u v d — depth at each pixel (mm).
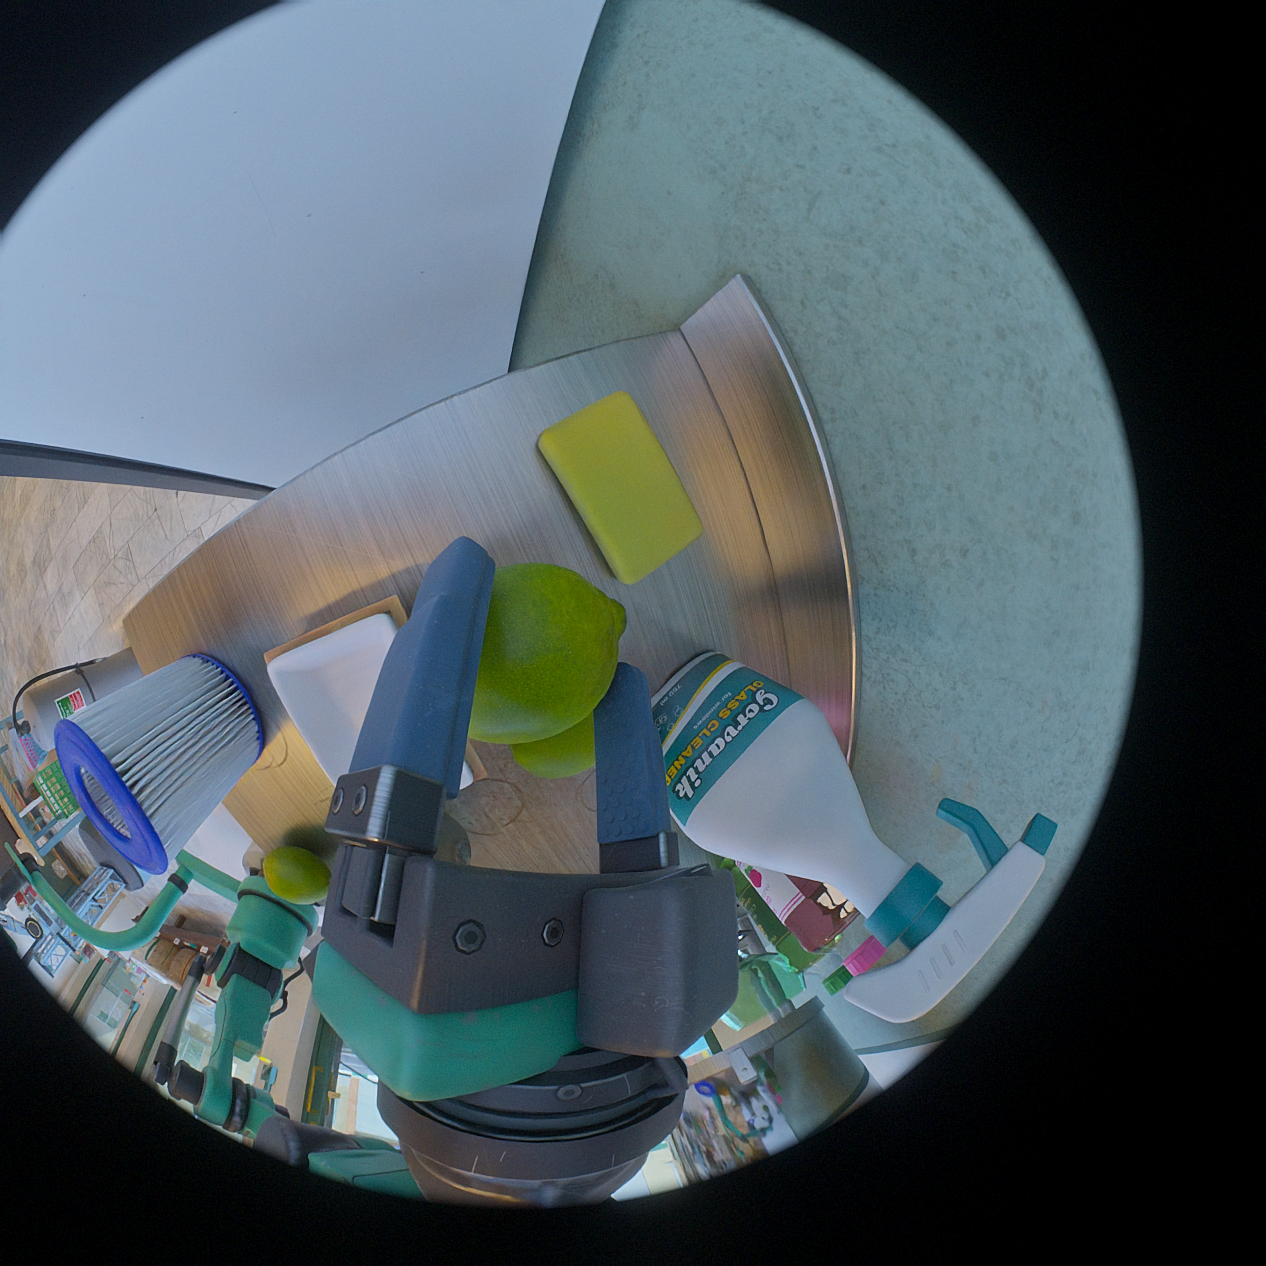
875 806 171
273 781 223
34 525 657
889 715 158
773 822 112
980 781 63
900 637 142
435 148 120
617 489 203
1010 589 54
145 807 85
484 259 284
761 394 179
